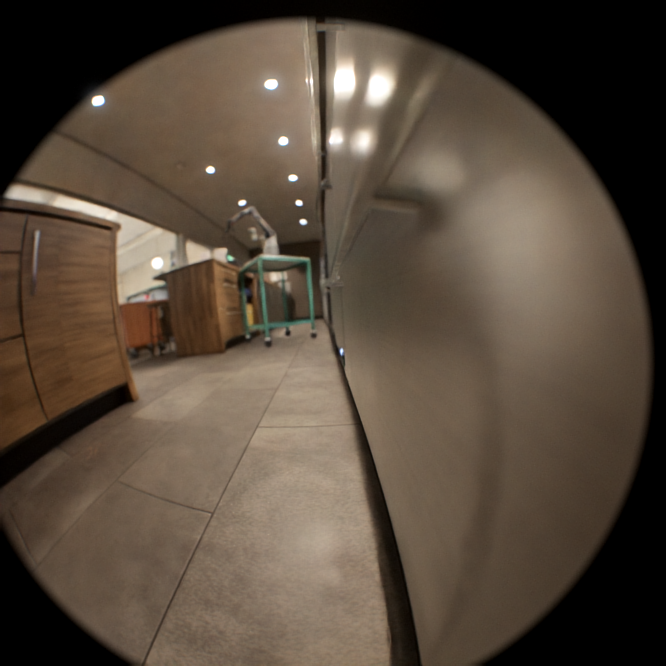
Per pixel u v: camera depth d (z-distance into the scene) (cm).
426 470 10.7
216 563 18.3
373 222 17.6
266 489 33.7
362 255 25.1
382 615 10.5
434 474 9.6
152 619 6.9
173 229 235.2
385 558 18.3
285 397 75.5
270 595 14.5
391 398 18.6
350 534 23.3
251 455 43.8
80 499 20.8
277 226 436.7
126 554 14.9
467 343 7.1
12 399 17.7
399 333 15.6
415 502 11.6
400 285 14.1
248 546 21.8
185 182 191.5
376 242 18.0
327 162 43.6
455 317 7.8
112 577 9.9
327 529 24.7
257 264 192.6
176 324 178.3
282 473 37.9
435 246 8.2
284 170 216.7
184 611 9.9
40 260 24.0
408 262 11.9
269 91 73.3
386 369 20.0
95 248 48.3
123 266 562.3
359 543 21.5
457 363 8.0
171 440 48.9
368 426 30.1
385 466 20.2
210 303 170.6
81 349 48.9
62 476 24.1
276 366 119.8
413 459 12.9
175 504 27.9
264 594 14.6
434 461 9.8
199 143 125.0
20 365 21.7
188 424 58.1
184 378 110.4
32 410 25.2
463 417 7.4
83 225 38.3
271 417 61.4
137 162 111.3
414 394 13.2
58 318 37.0
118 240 366.5
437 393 10.0
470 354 6.9
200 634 7.4
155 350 287.5
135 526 20.7
